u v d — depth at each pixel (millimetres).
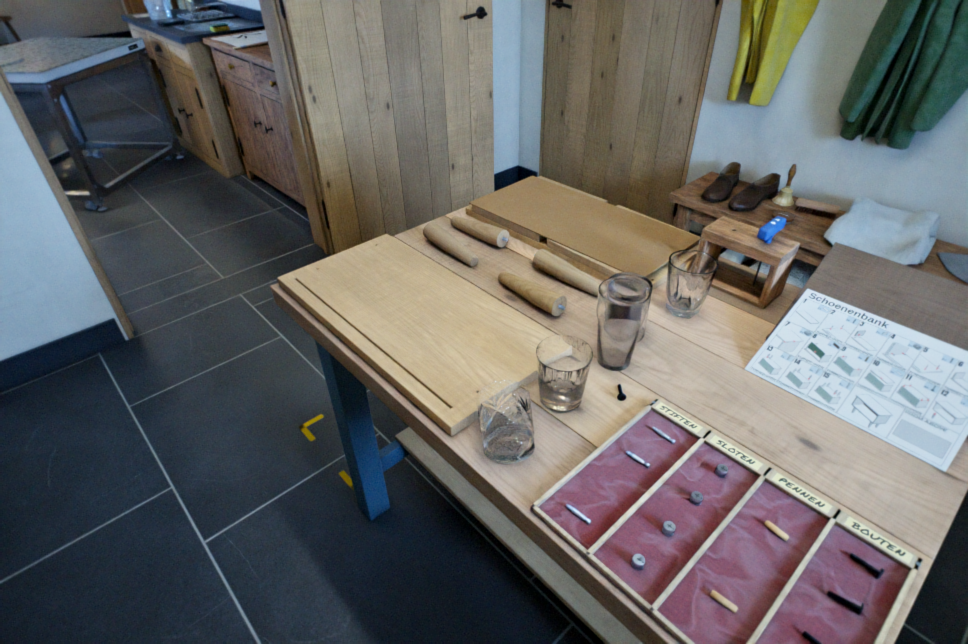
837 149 2158
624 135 2845
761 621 615
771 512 731
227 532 1616
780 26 2017
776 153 2331
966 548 1539
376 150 2649
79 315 2182
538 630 1385
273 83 2779
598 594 680
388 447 1603
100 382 2138
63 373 2183
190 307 2530
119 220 3249
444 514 1652
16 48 3363
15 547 1589
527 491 768
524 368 937
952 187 1943
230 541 1593
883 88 1948
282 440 1891
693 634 611
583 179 3169
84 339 2222
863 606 619
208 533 1615
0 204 1871
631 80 2687
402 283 1153
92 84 5794
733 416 872
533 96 3187
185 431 1931
